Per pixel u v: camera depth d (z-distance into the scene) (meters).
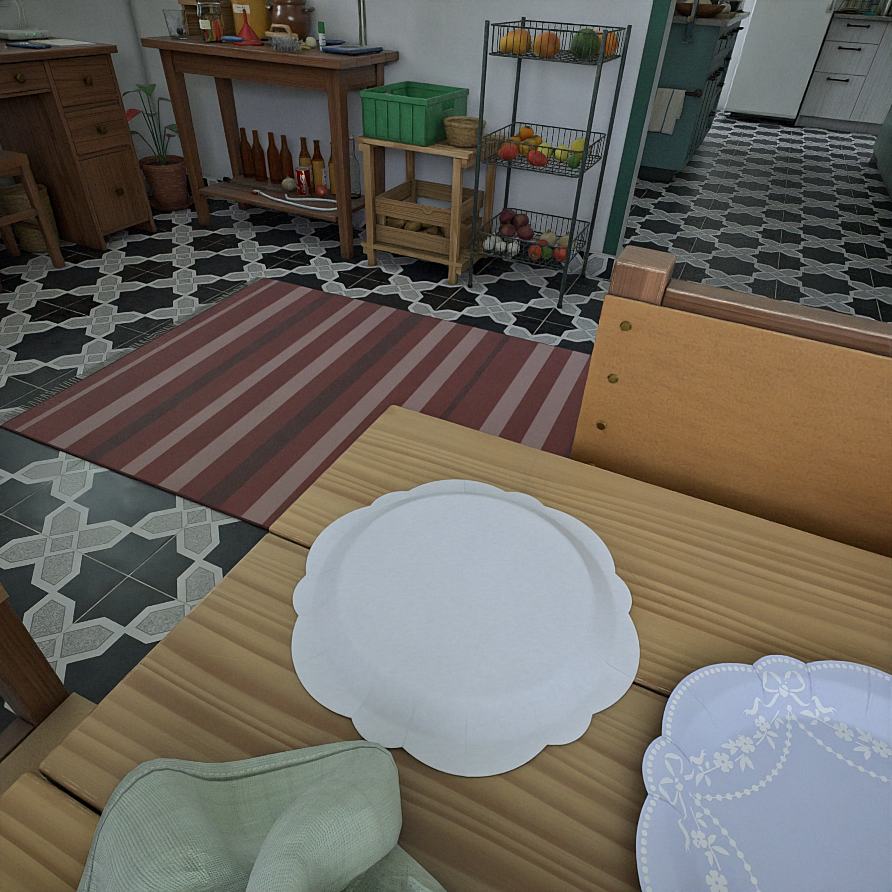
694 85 3.664
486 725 0.294
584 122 2.399
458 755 0.287
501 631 0.328
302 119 2.912
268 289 2.463
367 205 2.552
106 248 2.731
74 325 2.172
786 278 2.803
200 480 1.547
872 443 0.411
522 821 0.268
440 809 0.270
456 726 0.293
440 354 2.104
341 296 2.440
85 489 1.512
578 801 0.275
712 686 0.309
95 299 2.341
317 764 0.272
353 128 2.827
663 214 3.497
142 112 2.939
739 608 0.364
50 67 2.301
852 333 0.390
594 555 0.390
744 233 3.289
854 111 5.653
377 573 0.356
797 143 5.264
